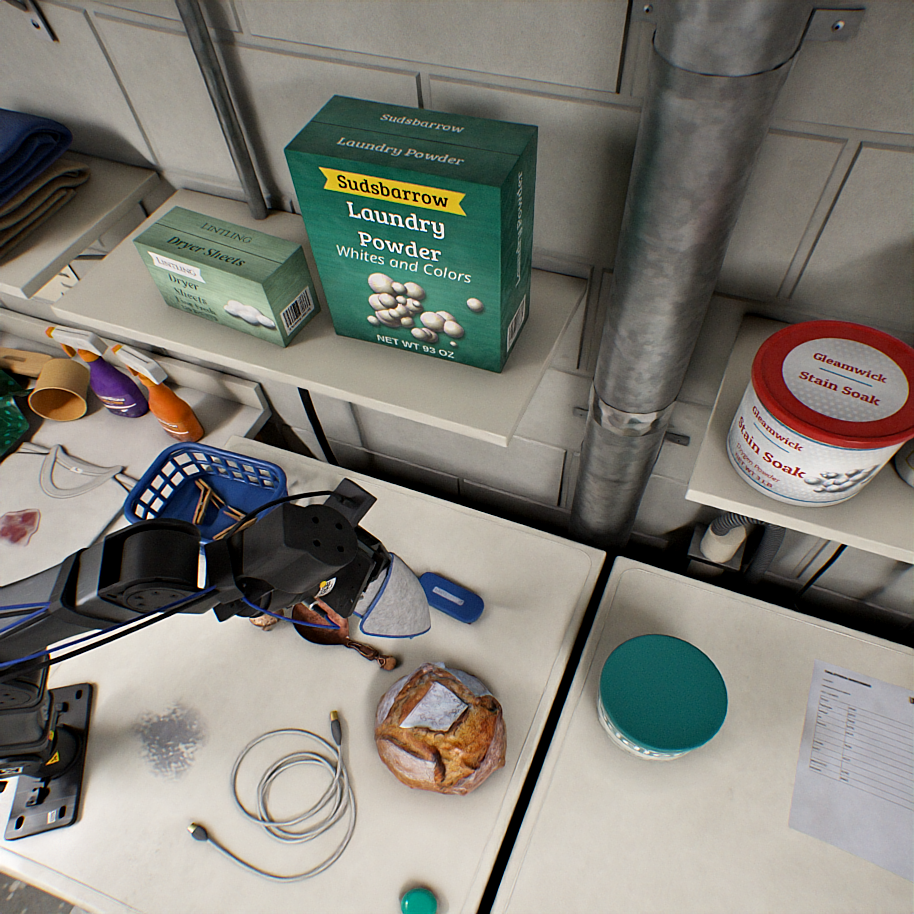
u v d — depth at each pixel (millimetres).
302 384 802
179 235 792
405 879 881
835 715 973
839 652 1023
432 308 737
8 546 1267
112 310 871
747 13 489
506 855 1287
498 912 857
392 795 937
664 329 743
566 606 1079
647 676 918
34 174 914
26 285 876
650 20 615
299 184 662
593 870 878
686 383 956
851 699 984
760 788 924
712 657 1026
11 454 1383
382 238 681
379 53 737
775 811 908
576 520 1157
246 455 1271
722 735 964
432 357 806
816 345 634
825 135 645
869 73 593
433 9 680
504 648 1045
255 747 979
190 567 570
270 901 874
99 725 1005
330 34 741
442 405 764
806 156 661
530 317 836
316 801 936
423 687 950
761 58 515
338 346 821
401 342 803
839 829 895
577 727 977
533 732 975
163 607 538
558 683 1015
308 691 1021
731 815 907
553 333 820
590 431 954
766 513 674
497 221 617
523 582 1105
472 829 910
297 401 1399
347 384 787
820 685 997
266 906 871
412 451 1389
